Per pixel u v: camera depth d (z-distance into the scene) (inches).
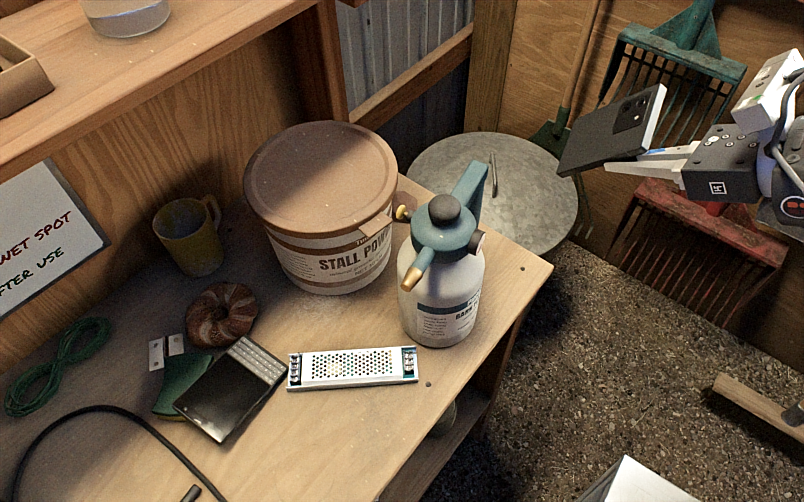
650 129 22.96
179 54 21.13
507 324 33.40
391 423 29.63
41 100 19.38
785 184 17.17
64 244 29.99
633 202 62.08
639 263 73.33
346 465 28.28
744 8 46.40
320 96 37.49
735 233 54.99
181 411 28.22
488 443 62.06
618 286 75.10
